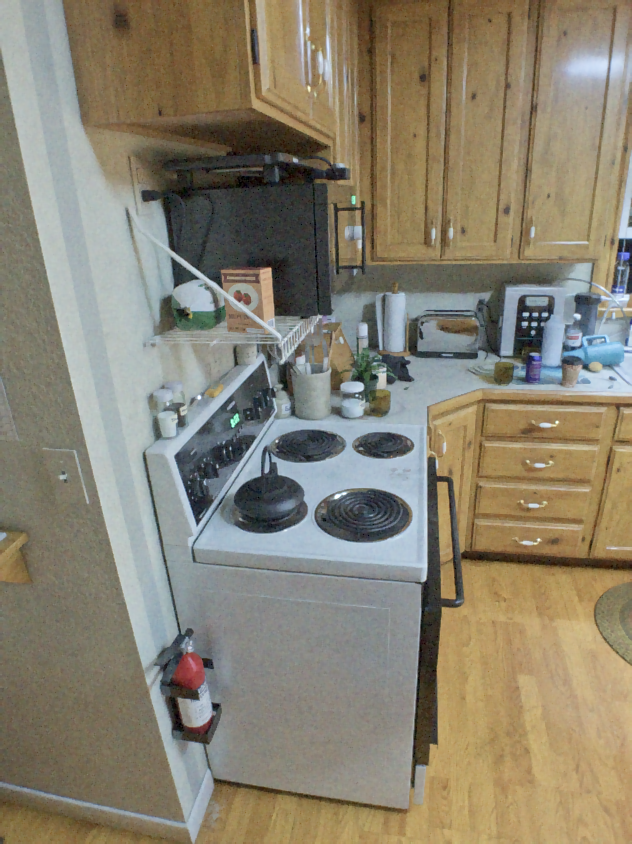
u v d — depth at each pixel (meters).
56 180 0.824
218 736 1.483
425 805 1.505
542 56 1.866
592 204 2.036
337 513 1.363
